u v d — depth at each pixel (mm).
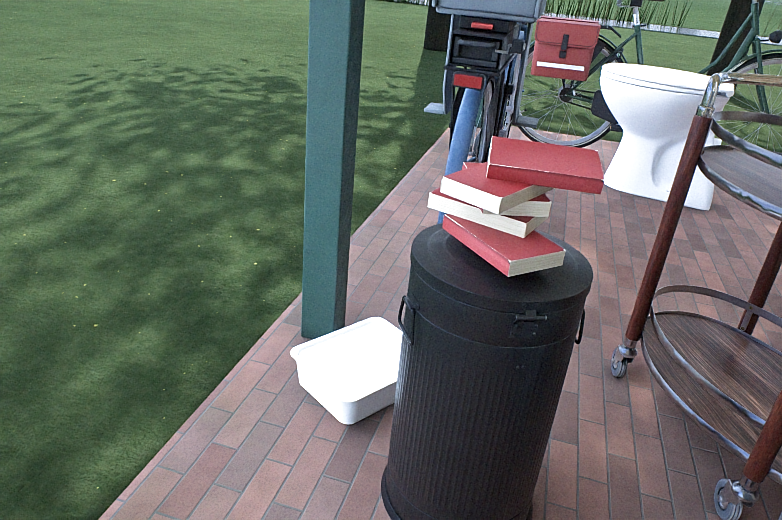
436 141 3718
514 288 902
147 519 1137
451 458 1032
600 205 2932
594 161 967
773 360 1520
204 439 1332
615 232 2635
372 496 1232
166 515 1149
